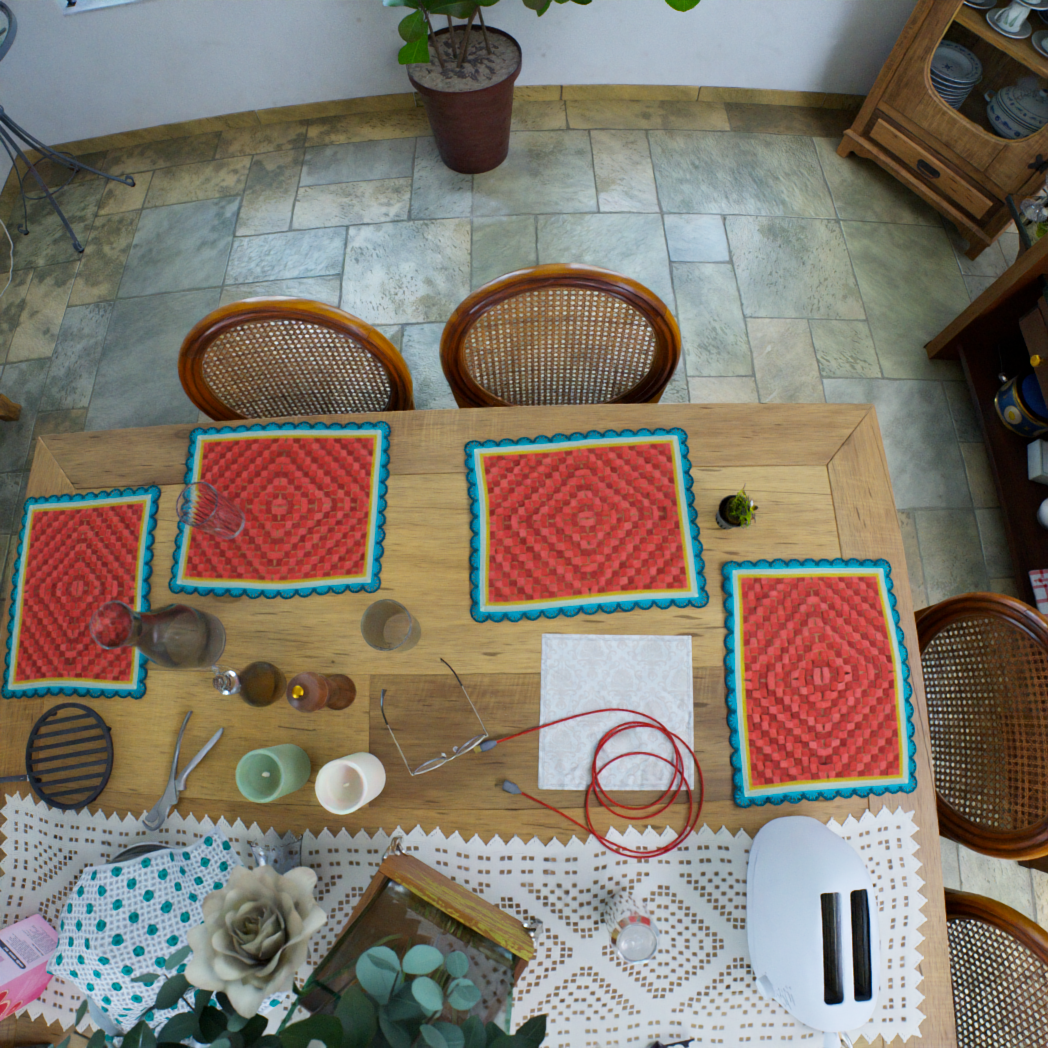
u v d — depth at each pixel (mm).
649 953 706
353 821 879
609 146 2216
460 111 1874
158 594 987
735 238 2073
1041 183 1655
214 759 910
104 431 1078
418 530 1002
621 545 983
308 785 896
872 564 954
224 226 2180
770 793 866
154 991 719
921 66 1701
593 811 873
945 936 792
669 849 847
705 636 938
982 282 2005
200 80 2108
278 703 932
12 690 943
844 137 2110
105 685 943
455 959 354
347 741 913
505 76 1809
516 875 849
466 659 942
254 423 1067
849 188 2137
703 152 2198
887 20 1882
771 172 2163
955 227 2078
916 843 832
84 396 1998
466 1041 407
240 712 929
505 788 874
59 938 743
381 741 911
